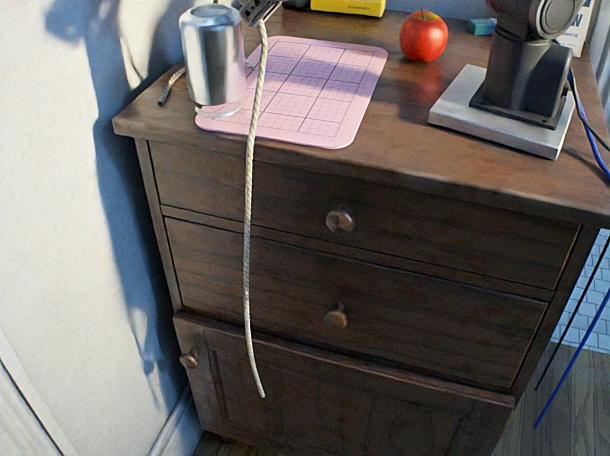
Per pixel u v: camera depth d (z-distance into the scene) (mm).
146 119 625
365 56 742
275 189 639
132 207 771
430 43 700
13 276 563
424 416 813
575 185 529
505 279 618
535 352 674
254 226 691
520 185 529
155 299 894
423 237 614
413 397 779
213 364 900
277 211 660
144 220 810
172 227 740
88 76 616
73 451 703
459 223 586
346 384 810
